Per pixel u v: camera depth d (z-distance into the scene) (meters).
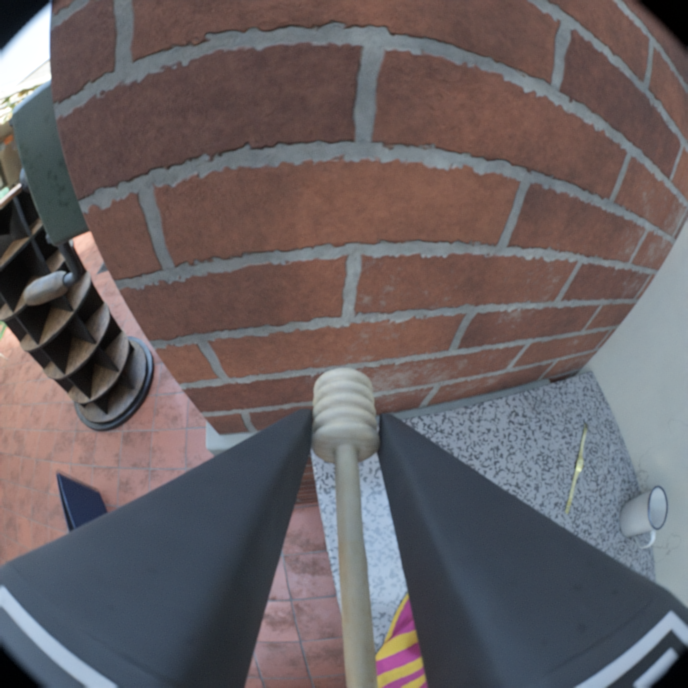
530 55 0.086
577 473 0.361
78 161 0.096
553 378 0.520
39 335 0.709
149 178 0.128
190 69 0.084
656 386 0.318
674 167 0.124
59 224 0.131
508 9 0.059
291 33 0.081
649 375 0.337
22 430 1.018
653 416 0.321
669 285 0.269
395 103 0.124
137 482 1.040
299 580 0.887
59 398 1.218
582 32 0.052
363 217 0.187
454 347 0.338
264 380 0.320
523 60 0.091
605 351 0.456
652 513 0.252
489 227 0.206
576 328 0.370
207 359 0.273
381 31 0.085
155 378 1.384
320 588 0.872
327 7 0.070
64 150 0.085
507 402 0.448
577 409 0.439
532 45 0.079
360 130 0.137
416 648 0.207
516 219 0.201
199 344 0.254
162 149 0.117
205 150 0.127
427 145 0.148
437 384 0.408
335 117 0.128
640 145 0.121
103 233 0.143
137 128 0.100
